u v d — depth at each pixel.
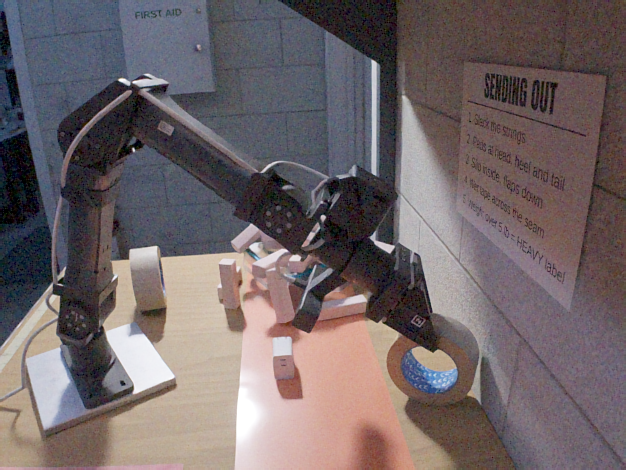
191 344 0.811
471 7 0.593
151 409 0.663
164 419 0.644
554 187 0.441
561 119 0.419
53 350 0.774
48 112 2.103
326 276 0.623
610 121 0.356
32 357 0.755
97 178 0.573
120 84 0.514
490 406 0.624
